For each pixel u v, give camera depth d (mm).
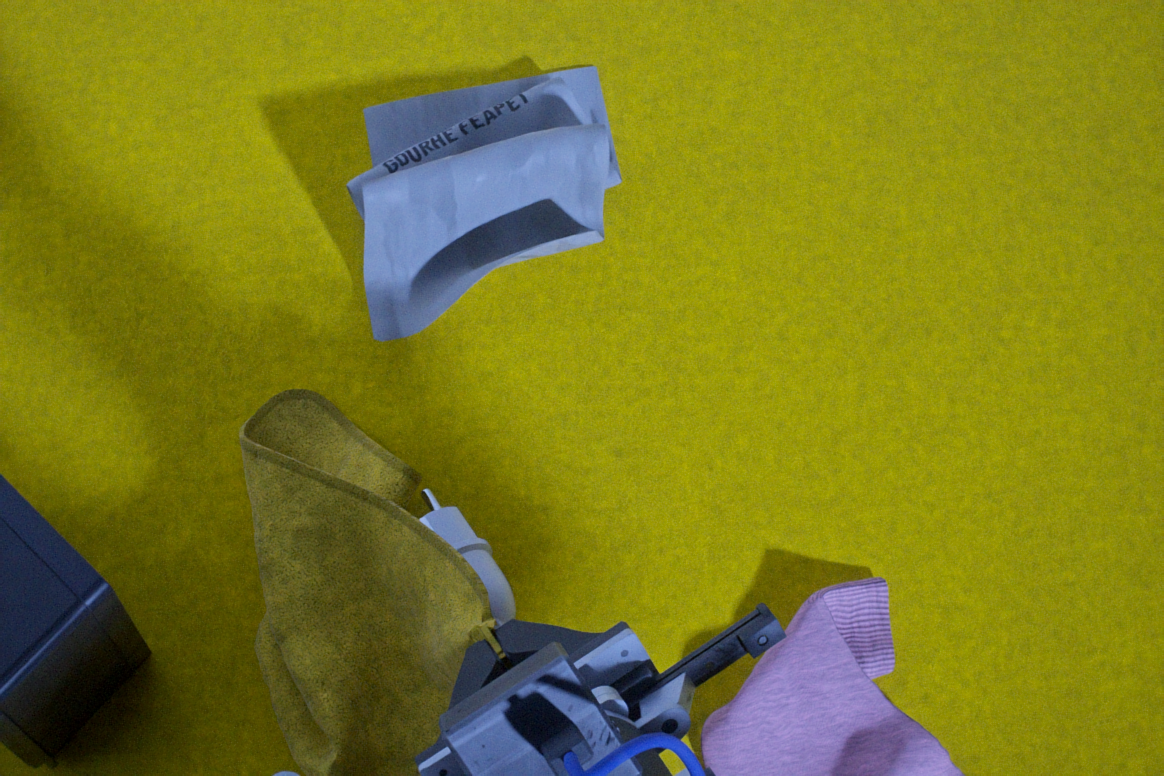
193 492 791
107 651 715
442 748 631
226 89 847
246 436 787
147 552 784
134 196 832
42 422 801
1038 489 790
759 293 817
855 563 781
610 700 614
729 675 767
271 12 859
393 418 801
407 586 745
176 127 842
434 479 793
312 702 736
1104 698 763
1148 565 780
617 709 616
